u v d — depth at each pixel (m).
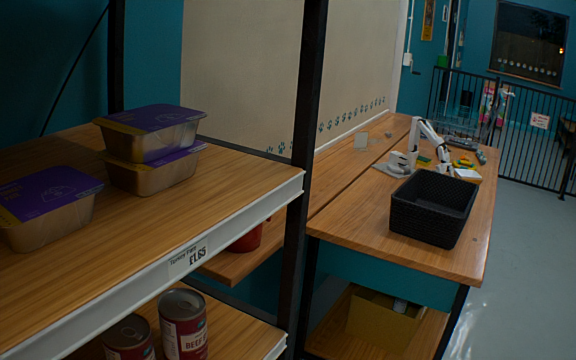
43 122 0.670
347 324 1.588
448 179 1.474
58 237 0.353
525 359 1.696
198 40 1.073
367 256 1.268
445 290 1.163
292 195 0.567
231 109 1.287
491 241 2.851
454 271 1.102
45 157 0.544
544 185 4.067
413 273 1.204
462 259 1.163
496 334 1.896
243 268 1.072
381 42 2.484
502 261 2.588
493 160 2.113
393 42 2.727
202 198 0.472
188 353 0.572
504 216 3.268
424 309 1.539
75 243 0.355
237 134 1.346
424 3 3.146
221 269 1.058
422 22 3.201
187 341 0.563
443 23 4.201
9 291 0.274
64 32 0.658
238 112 1.324
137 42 0.826
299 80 0.553
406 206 1.243
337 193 1.579
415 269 1.197
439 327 1.641
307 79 0.546
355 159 1.940
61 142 0.609
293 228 0.625
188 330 0.556
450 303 1.165
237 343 0.653
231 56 1.220
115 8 0.693
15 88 0.599
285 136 1.644
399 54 2.818
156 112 0.499
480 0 6.313
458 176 1.722
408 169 1.759
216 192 0.490
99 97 0.776
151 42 0.861
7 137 0.607
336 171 1.777
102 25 0.731
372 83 2.490
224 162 0.583
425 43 3.471
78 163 0.535
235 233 0.458
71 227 0.365
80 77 0.721
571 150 3.547
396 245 1.227
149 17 0.834
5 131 0.600
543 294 2.210
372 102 2.567
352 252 1.292
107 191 0.464
